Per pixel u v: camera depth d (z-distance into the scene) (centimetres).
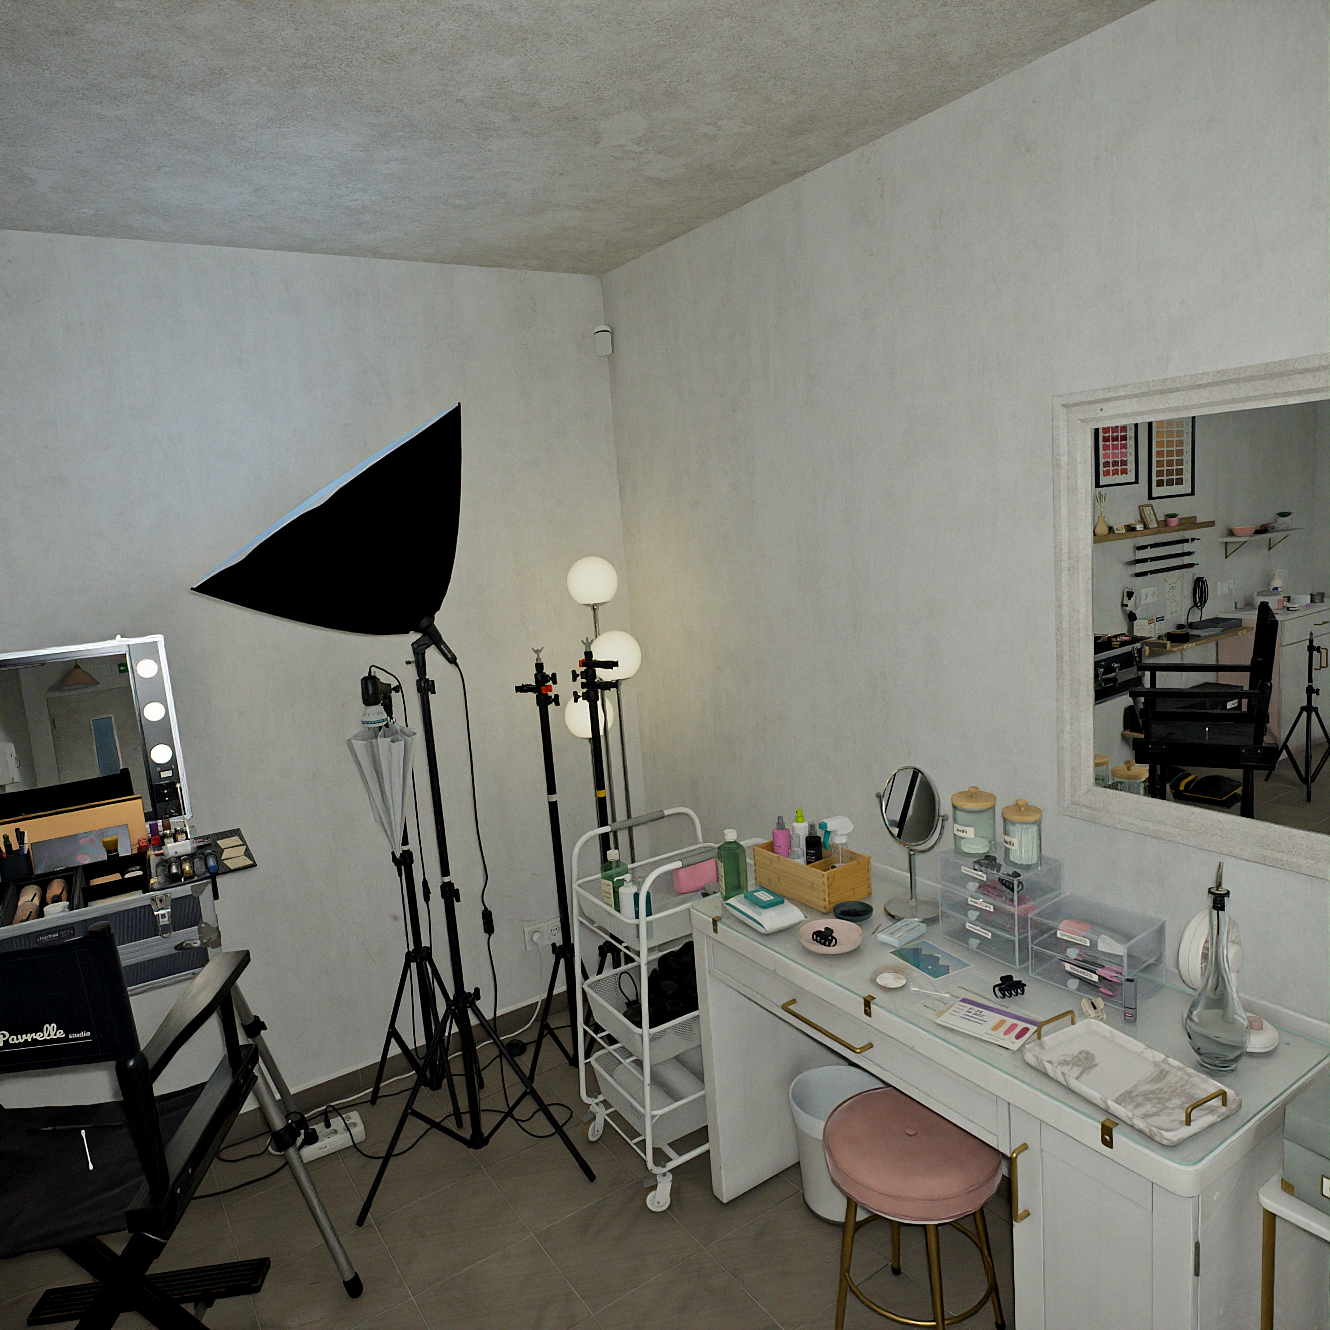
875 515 234.1
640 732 344.8
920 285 212.5
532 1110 281.0
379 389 283.7
